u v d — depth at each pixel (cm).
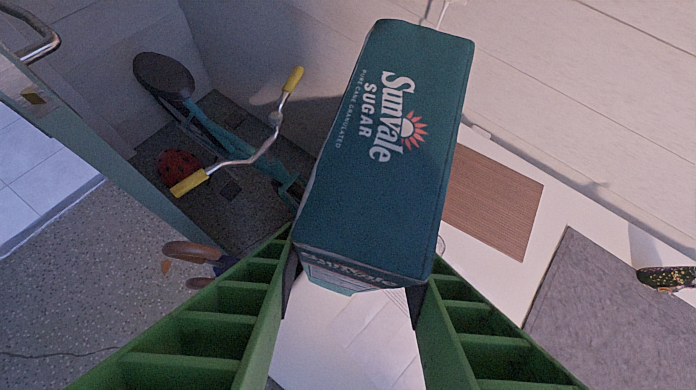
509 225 57.3
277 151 157.2
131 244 129.9
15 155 142.0
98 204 136.0
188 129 135.7
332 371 44.5
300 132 146.4
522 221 57.9
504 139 79.6
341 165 8.7
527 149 77.8
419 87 9.8
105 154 47.2
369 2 74.1
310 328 46.7
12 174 137.9
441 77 10.1
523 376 7.3
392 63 10.1
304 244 7.9
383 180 8.6
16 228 128.1
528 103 68.4
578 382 6.2
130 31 116.1
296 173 105.2
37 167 140.6
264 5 96.5
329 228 8.0
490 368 7.4
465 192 59.4
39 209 132.4
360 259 7.8
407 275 7.8
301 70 89.0
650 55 50.4
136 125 142.5
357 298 49.2
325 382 43.8
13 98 34.0
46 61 98.8
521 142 77.4
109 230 131.5
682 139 55.4
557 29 55.2
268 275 9.1
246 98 154.2
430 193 8.6
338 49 91.2
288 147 158.9
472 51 10.7
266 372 7.7
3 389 104.9
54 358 110.1
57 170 140.9
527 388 6.0
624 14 47.7
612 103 57.8
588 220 60.0
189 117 111.5
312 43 95.5
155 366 5.6
